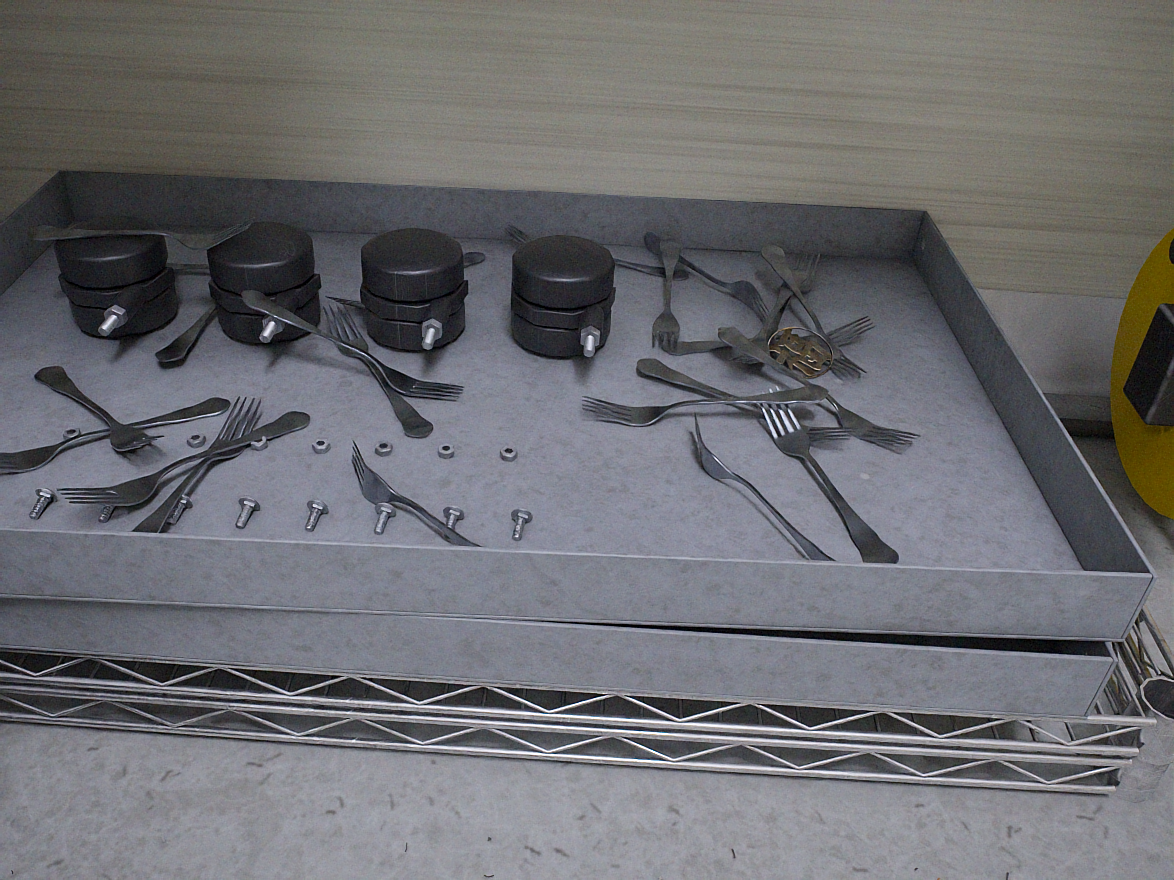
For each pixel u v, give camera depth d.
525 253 0.729
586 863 0.565
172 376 0.708
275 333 0.703
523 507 0.612
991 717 0.571
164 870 0.548
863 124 0.849
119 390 0.691
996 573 0.518
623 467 0.648
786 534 0.603
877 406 0.719
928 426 0.702
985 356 0.744
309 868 0.554
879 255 0.912
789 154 0.867
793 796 0.606
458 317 0.751
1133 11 0.786
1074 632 0.544
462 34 0.820
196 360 0.725
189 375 0.710
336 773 0.603
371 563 0.518
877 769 0.624
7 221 0.791
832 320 0.817
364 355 0.699
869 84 0.829
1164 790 0.620
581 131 0.864
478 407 0.695
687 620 0.540
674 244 0.874
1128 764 0.591
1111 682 0.676
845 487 0.643
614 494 0.626
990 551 0.600
